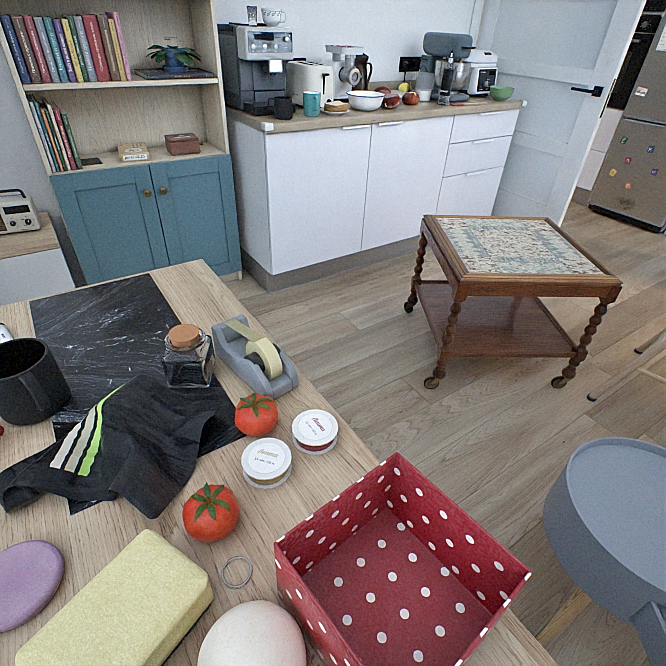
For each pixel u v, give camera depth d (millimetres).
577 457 1075
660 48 2943
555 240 1814
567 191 2753
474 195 2912
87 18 1579
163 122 2109
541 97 2723
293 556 384
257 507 481
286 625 357
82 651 325
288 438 560
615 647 1116
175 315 769
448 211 2847
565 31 2495
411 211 2649
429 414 1744
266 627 349
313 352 2030
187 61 1843
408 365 1983
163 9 1877
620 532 921
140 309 779
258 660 329
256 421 533
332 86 2116
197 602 382
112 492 458
